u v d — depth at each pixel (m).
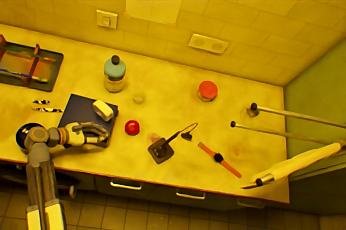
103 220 1.889
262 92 1.466
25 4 1.159
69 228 1.826
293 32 1.133
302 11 1.030
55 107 1.193
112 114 1.107
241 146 1.318
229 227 2.057
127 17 1.158
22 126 1.048
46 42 1.299
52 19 1.226
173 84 1.365
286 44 1.203
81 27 1.253
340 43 1.145
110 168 1.147
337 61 1.142
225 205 1.684
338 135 1.060
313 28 1.100
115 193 1.755
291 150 1.335
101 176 1.158
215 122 1.336
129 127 1.178
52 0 1.121
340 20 1.048
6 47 1.238
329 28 1.091
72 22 1.229
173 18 1.134
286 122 1.423
